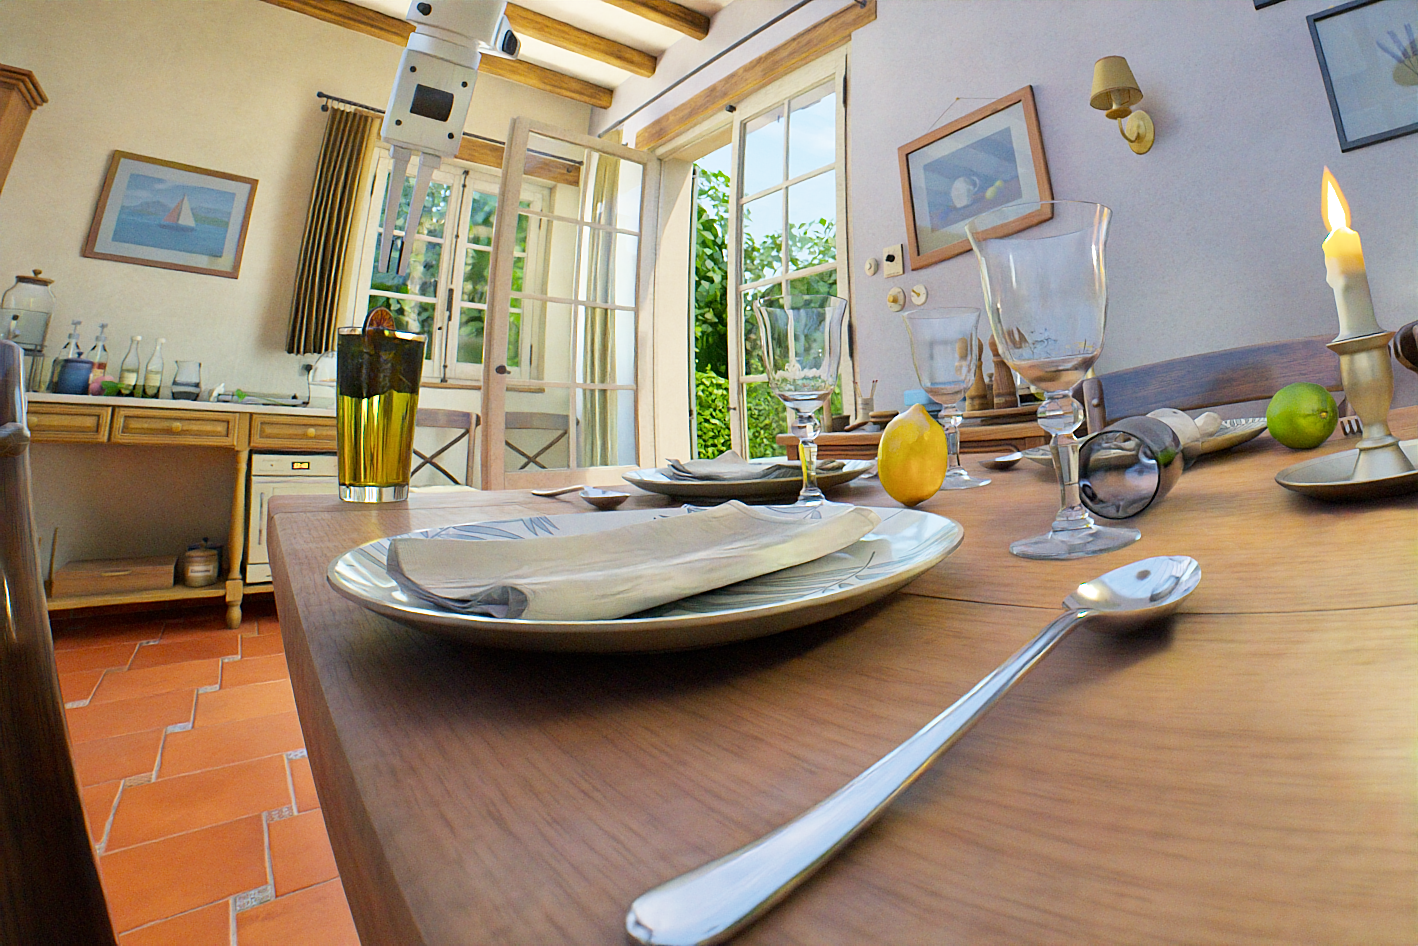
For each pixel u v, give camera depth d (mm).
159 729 814
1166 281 1722
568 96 3537
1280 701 129
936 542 279
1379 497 317
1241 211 1664
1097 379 1190
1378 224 1486
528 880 67
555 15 2983
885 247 2242
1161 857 81
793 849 80
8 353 131
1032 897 74
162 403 1435
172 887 475
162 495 1549
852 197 2379
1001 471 753
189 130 1926
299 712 141
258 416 1713
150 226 1731
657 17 3005
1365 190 1518
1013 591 254
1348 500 328
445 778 89
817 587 245
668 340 3173
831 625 217
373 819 72
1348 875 69
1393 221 1470
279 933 471
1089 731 129
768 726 133
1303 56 1667
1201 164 1746
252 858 579
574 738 115
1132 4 1962
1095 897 73
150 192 1751
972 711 124
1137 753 116
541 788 93
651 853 79
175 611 1436
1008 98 2091
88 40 1596
